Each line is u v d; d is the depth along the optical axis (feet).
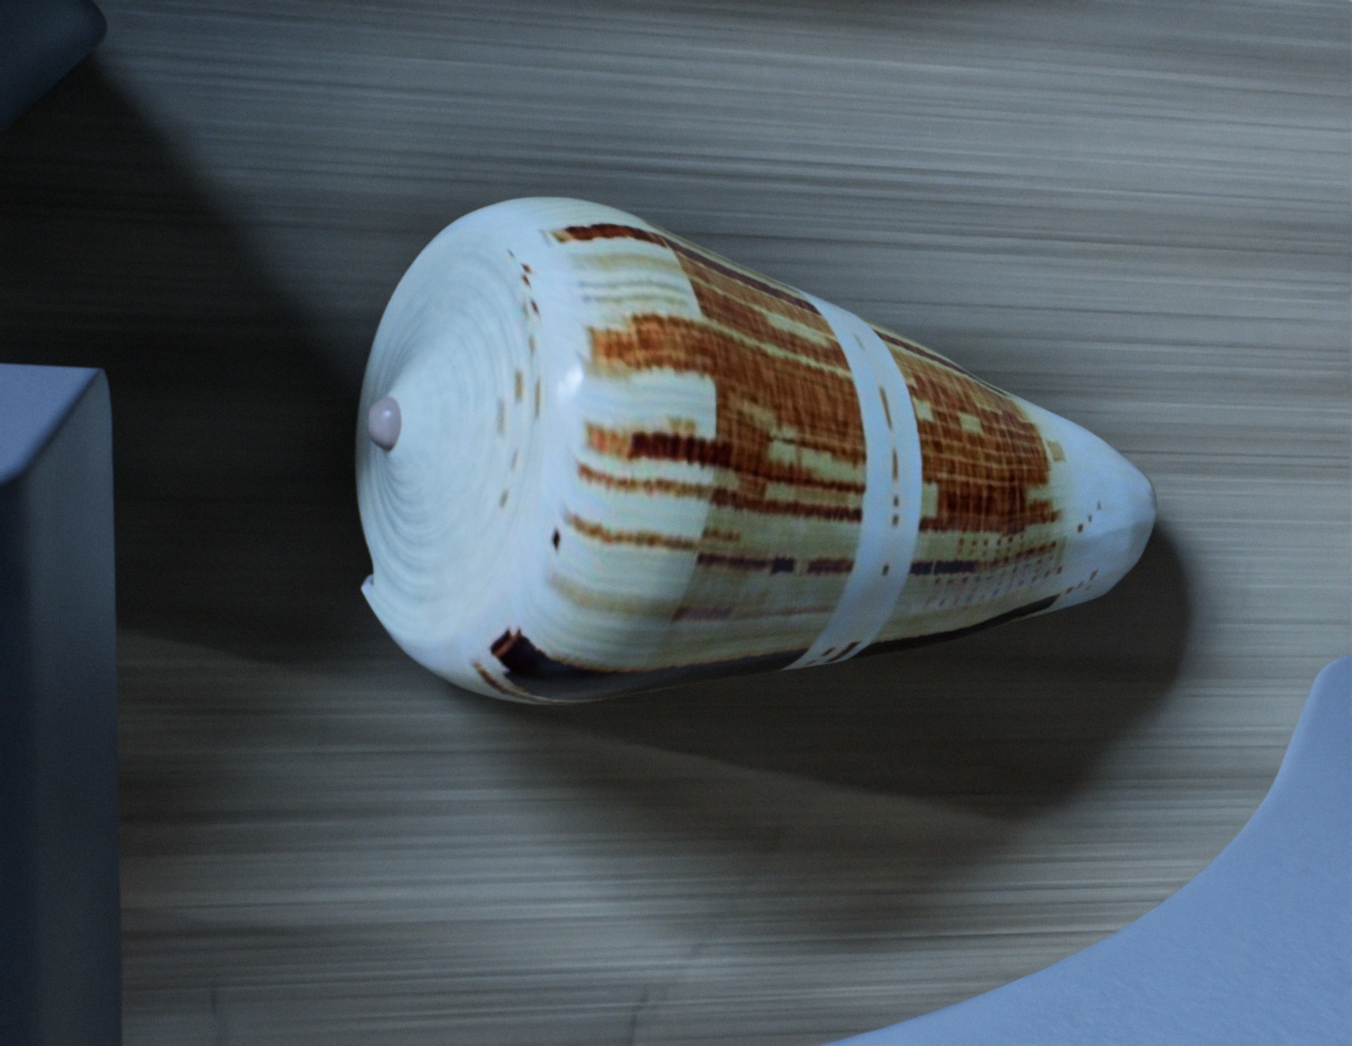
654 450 0.745
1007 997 0.370
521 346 0.751
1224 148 0.889
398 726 0.846
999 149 0.865
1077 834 0.926
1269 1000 0.376
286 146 0.798
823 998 0.910
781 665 0.813
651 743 0.872
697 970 0.894
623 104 0.826
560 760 0.864
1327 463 0.925
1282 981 0.381
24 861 0.517
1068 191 0.876
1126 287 0.889
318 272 0.809
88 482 0.558
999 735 0.909
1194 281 0.896
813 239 0.853
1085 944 0.936
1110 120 0.875
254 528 0.819
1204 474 0.912
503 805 0.862
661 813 0.878
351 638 0.835
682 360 0.752
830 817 0.897
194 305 0.800
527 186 0.822
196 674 0.823
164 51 0.783
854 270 0.859
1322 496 0.927
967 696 0.903
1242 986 0.378
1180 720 0.929
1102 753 0.923
